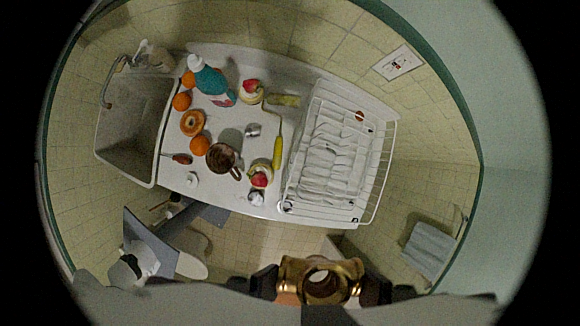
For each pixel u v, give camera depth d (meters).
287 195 0.428
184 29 0.188
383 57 0.208
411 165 0.905
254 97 0.343
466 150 0.326
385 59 0.213
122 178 0.475
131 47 0.170
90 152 0.203
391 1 0.079
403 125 0.471
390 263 0.777
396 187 1.014
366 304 0.050
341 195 0.465
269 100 0.359
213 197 0.384
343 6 0.124
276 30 0.219
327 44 0.234
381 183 1.209
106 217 0.308
